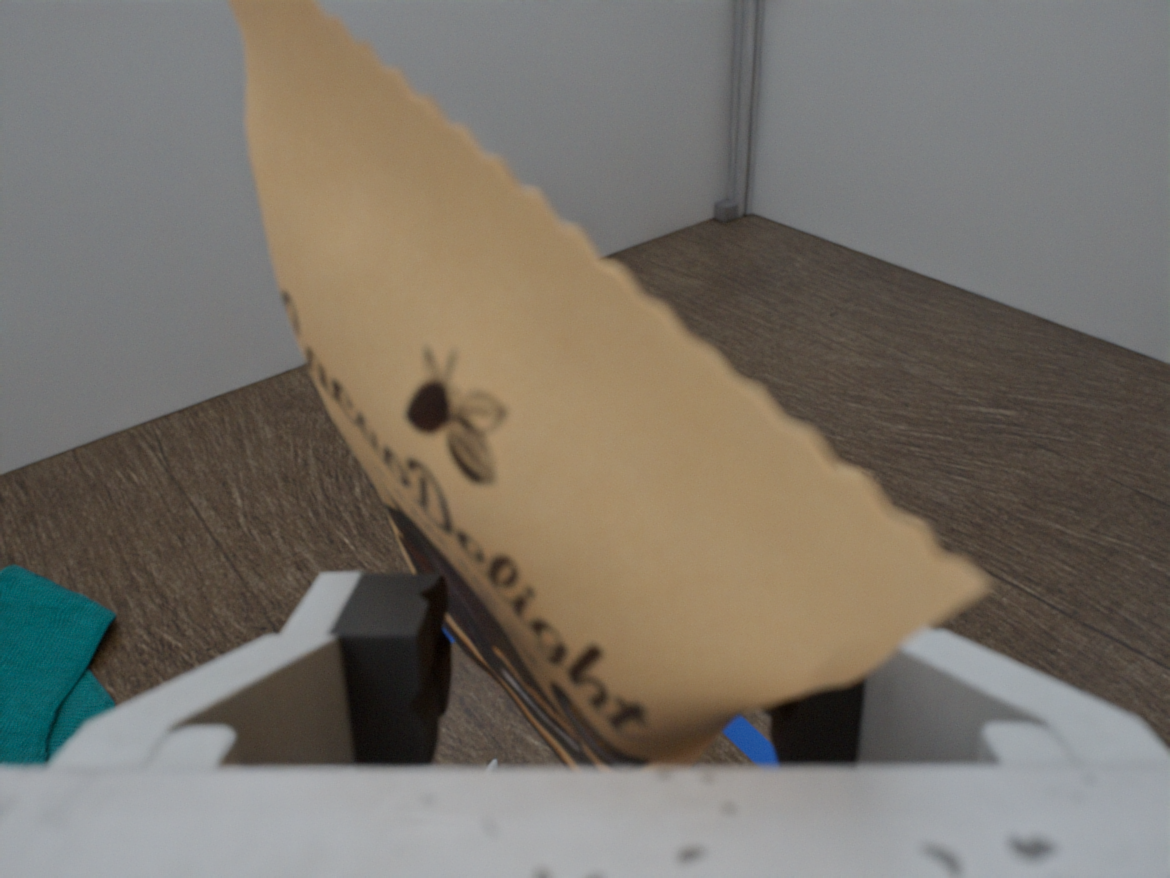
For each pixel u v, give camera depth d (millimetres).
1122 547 492
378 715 93
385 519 548
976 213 727
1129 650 433
